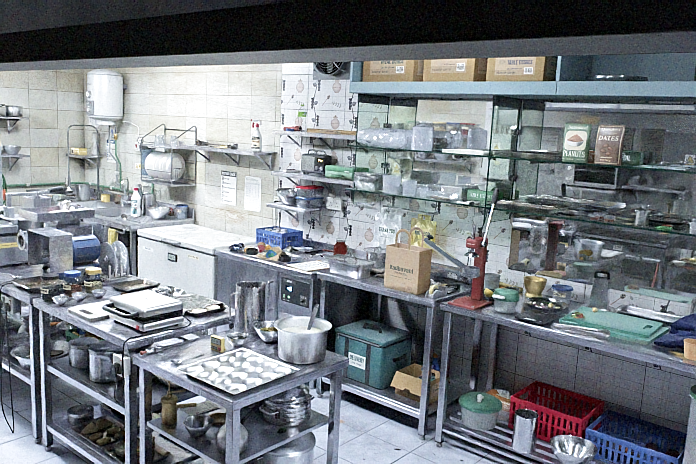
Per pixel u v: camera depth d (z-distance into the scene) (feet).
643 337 10.401
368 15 1.850
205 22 2.309
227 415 8.205
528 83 11.501
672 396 11.817
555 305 12.281
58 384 14.580
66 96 23.513
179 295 11.950
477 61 12.464
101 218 19.640
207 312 10.848
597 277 12.153
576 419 11.581
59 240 11.767
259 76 17.939
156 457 10.660
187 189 20.503
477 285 12.199
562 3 1.495
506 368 13.916
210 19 2.290
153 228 18.821
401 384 13.401
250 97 18.252
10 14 4.018
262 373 8.830
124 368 9.480
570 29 1.489
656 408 12.015
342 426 13.245
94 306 10.855
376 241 15.504
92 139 23.342
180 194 20.763
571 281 12.823
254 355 9.465
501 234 13.697
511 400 12.371
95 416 12.003
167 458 10.665
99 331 9.942
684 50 1.618
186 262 17.261
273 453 9.419
